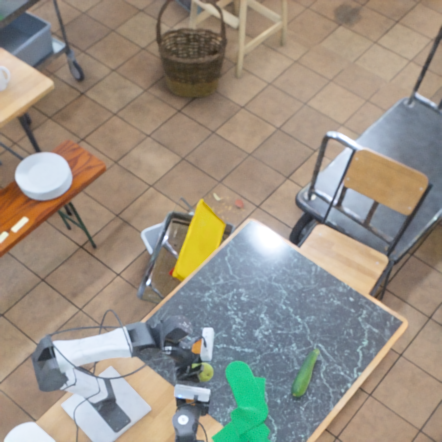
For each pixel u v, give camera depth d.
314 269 1.664
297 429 1.455
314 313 1.601
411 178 1.757
